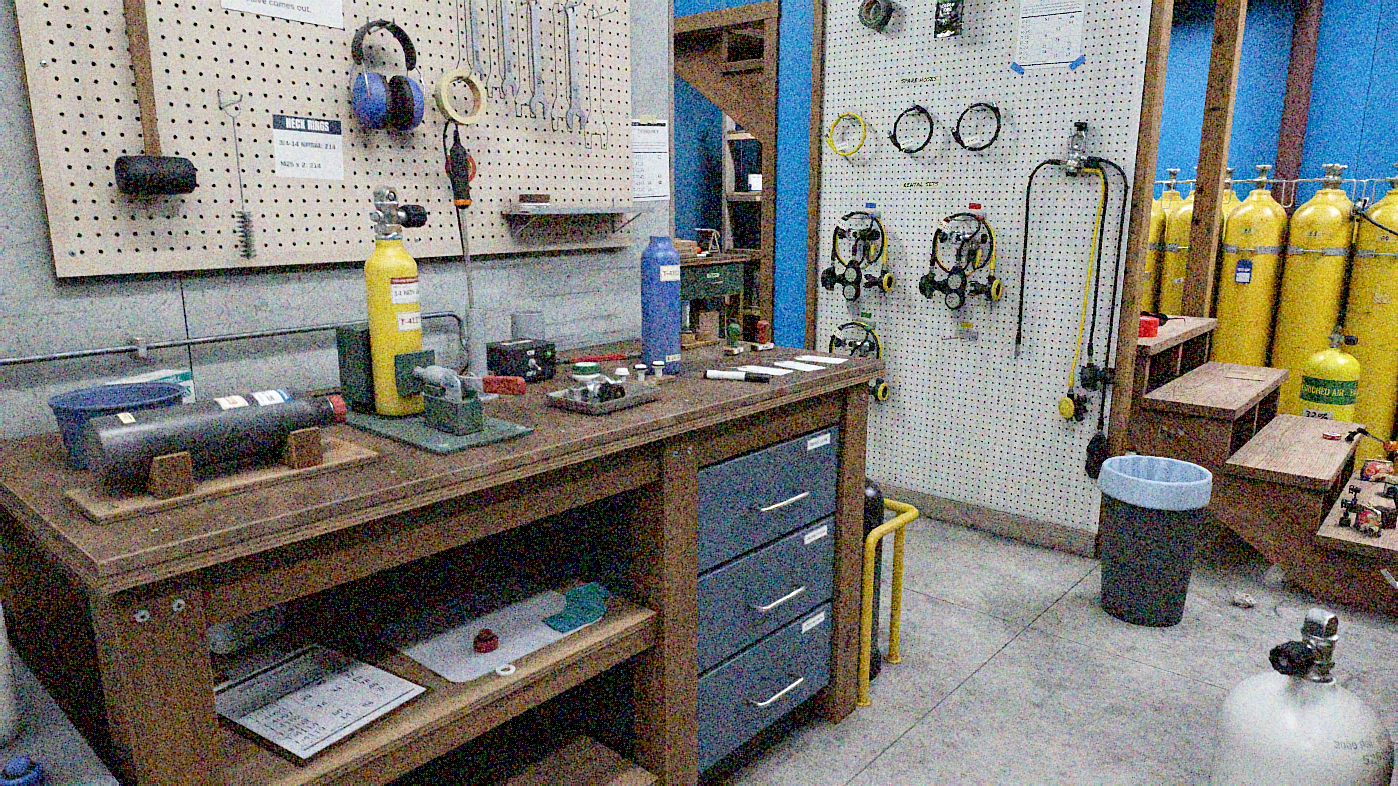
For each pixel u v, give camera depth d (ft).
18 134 4.362
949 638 8.506
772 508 5.872
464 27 5.973
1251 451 10.053
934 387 11.426
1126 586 8.756
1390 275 12.098
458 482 4.002
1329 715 3.516
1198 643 8.411
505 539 6.569
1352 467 11.213
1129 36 9.301
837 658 6.997
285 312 5.446
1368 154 13.533
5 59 4.284
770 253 12.706
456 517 4.182
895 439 11.924
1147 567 8.594
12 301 4.439
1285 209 14.005
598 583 6.213
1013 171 10.319
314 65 5.282
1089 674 7.864
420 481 3.851
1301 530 9.361
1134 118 9.394
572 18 6.441
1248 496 9.638
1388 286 12.131
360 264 5.758
